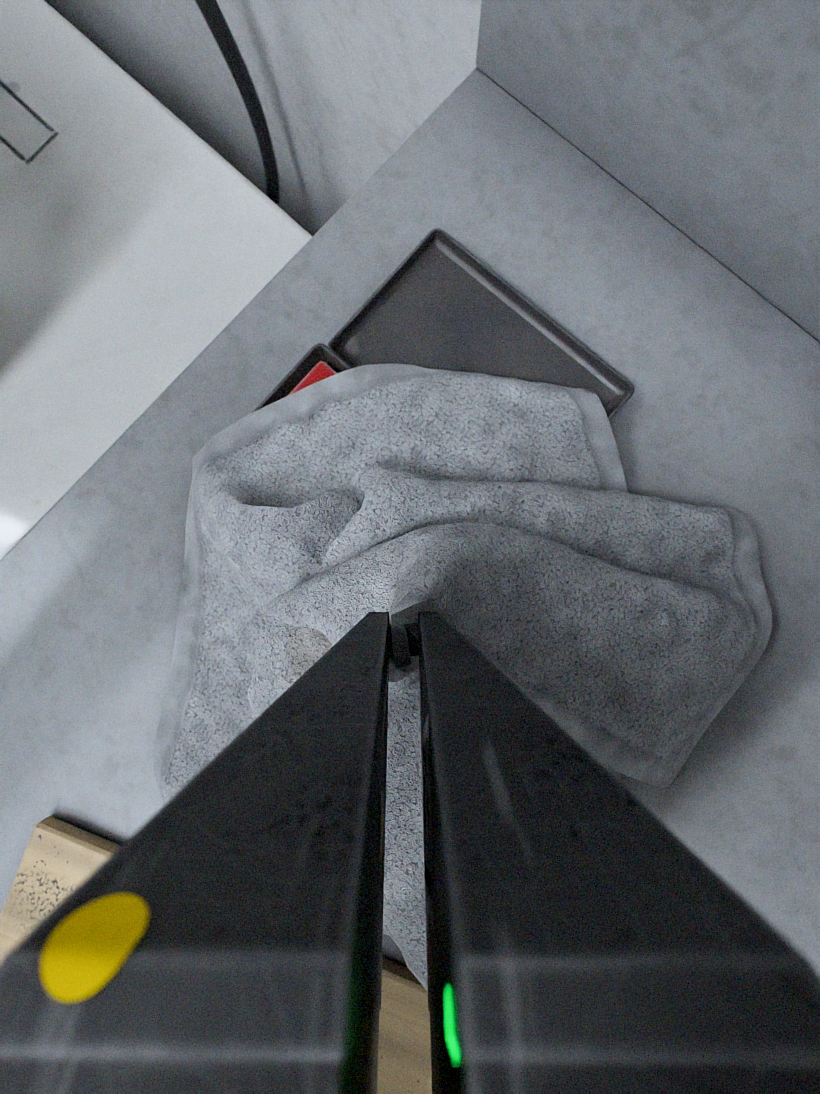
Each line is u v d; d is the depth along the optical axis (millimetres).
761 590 186
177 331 277
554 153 210
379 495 154
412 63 262
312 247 213
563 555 154
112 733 201
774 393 197
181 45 428
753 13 138
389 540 159
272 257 277
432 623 111
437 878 55
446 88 258
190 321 277
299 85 349
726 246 194
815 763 186
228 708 192
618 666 160
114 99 290
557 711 158
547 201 208
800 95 144
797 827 184
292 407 187
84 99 291
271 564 166
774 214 173
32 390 279
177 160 285
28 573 208
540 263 206
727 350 199
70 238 285
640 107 178
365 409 184
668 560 178
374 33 265
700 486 196
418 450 181
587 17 168
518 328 202
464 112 213
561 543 159
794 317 196
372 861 58
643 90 173
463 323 203
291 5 294
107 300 281
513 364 200
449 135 213
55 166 289
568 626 155
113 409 276
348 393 186
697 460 197
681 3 147
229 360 211
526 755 58
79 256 284
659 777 178
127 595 205
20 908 189
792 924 182
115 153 288
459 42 232
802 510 193
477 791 51
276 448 187
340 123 348
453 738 62
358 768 56
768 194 169
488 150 212
